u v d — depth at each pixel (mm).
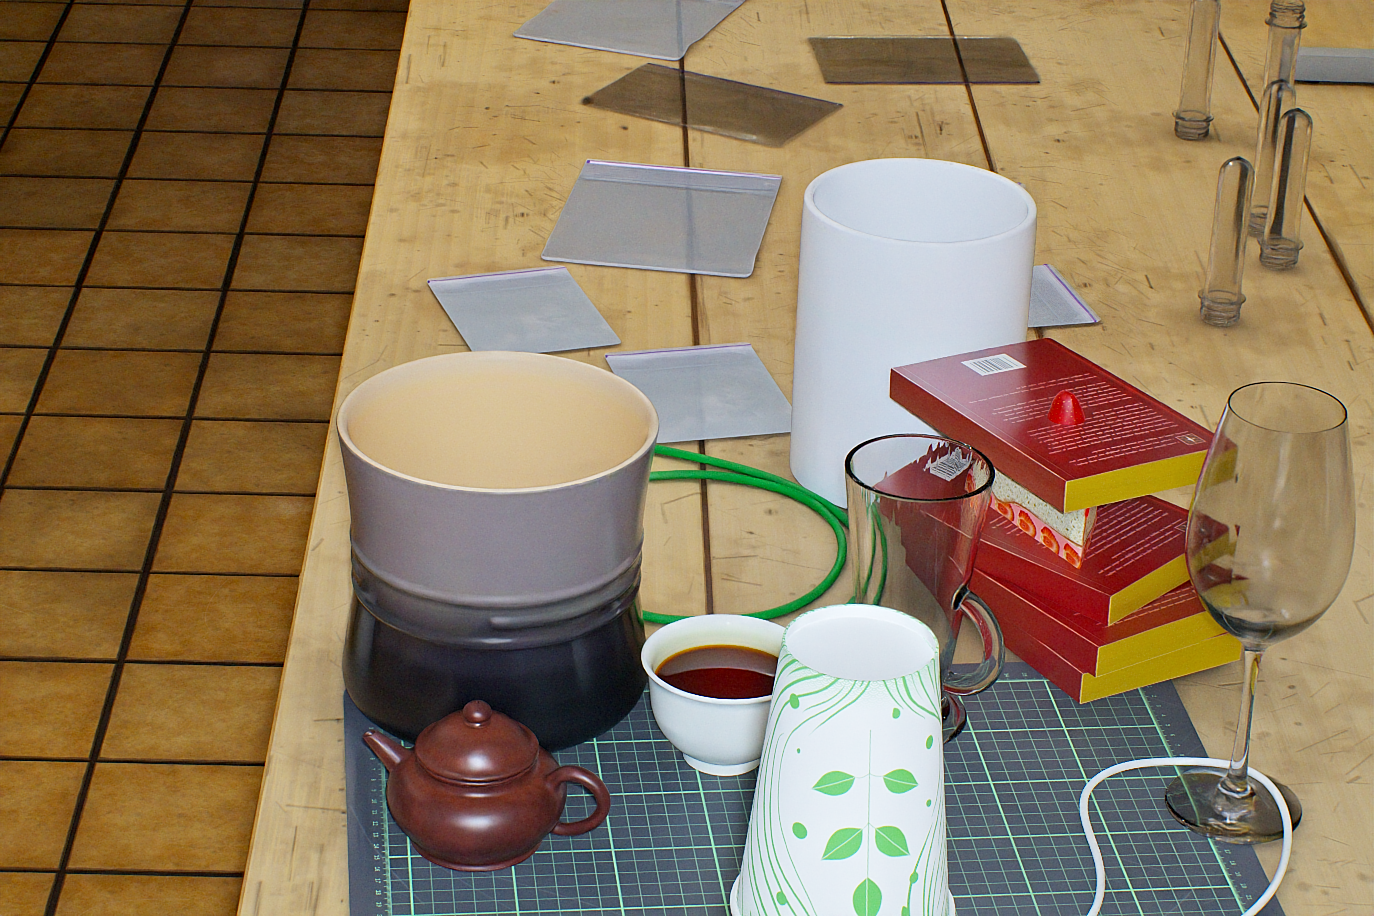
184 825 3080
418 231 2236
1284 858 1540
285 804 1564
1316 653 1738
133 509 3671
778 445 1947
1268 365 2082
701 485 1898
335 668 1685
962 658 1719
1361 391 2050
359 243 4414
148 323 4144
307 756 1605
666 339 2084
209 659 3369
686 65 2575
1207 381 2056
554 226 2253
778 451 1940
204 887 2986
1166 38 2681
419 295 2134
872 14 2710
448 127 2425
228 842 3056
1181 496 1905
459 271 2174
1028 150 2426
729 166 2372
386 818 1550
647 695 1666
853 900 1060
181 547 3592
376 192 2301
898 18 2702
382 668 1595
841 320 1821
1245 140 2464
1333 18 2748
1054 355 1800
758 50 2614
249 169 4652
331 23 5260
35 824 3071
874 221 1915
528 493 1521
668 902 1494
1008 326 1830
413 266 2179
